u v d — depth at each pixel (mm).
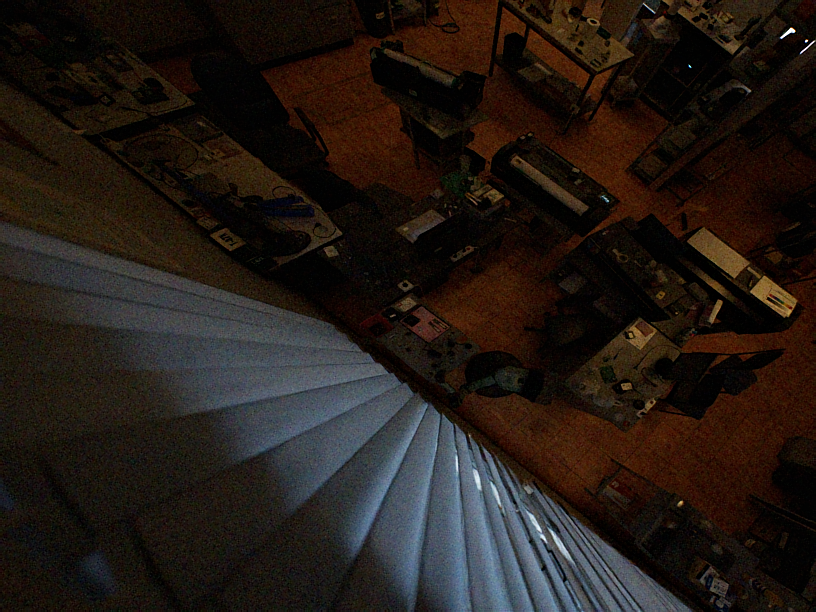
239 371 503
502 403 2502
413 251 1912
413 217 1964
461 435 1440
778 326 2138
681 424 2780
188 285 691
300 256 1770
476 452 1339
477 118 2325
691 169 3049
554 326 2300
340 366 973
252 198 1790
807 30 1864
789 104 3503
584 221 2117
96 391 292
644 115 3799
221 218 1729
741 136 3117
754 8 3546
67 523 200
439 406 2090
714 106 2627
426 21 3397
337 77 3020
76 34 1744
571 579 761
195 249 1243
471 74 2125
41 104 1668
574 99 3206
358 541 374
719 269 2142
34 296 343
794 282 3237
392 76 2104
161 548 219
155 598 199
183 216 1683
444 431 1229
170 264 887
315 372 771
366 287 1792
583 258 2159
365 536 391
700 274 2240
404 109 2220
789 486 2666
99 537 192
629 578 1187
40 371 281
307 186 1884
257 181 1828
